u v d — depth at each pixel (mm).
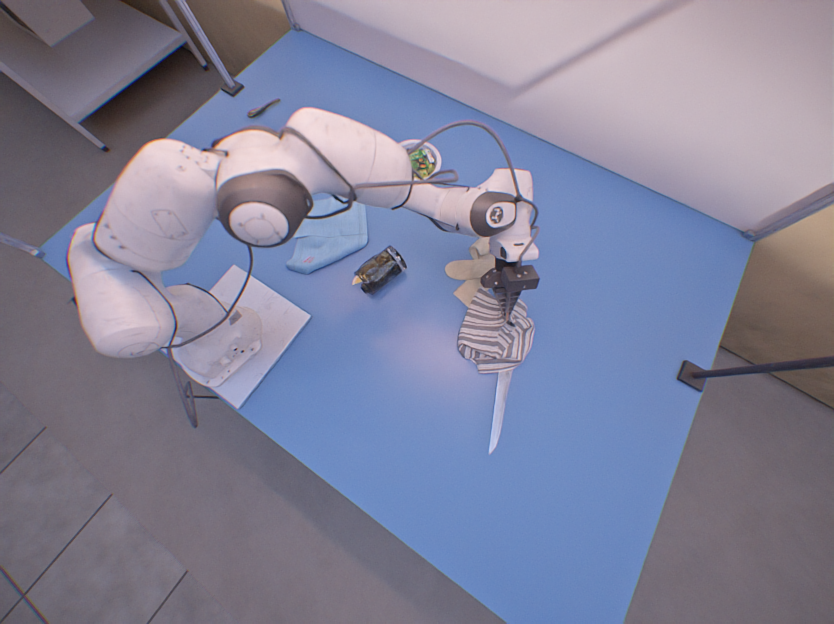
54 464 1421
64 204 1870
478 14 861
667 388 802
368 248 938
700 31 655
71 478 1402
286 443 768
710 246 931
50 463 1422
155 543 1320
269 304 869
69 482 1397
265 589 1265
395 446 763
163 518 1347
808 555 1286
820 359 540
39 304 1667
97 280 475
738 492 1360
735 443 1422
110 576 1285
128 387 1524
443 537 703
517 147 1057
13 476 1406
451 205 623
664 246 932
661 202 982
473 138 1071
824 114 655
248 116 1095
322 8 1123
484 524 710
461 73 1032
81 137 2036
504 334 807
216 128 1095
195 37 2078
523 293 888
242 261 928
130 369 1552
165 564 1297
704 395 1490
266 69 1187
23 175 1941
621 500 723
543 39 824
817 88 631
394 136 1076
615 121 891
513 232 641
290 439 770
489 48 918
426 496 729
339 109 1118
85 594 1267
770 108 692
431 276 907
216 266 923
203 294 664
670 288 889
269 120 1105
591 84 848
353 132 419
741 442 1423
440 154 1050
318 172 420
